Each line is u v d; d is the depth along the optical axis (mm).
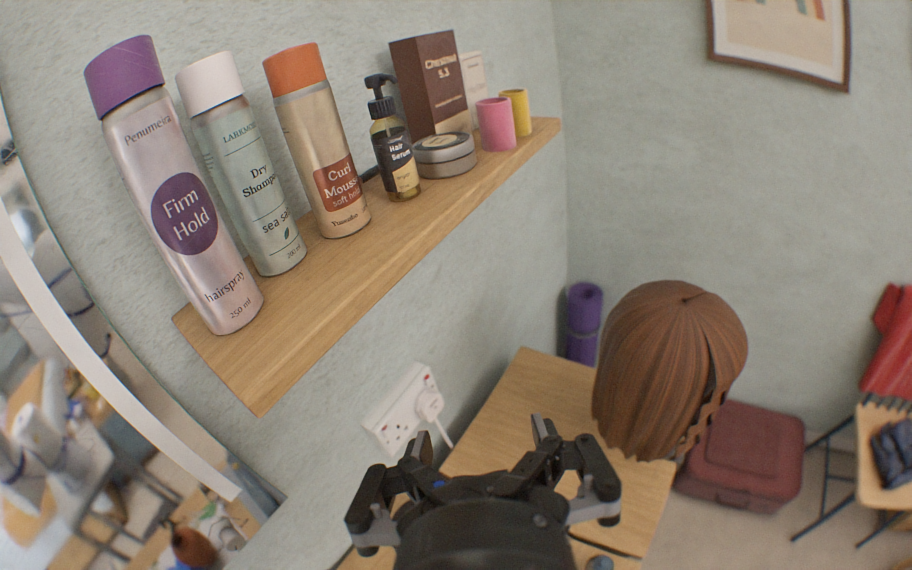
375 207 357
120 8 159
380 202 364
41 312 151
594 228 1149
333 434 495
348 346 491
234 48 266
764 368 1007
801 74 490
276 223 271
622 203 1038
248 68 286
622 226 1083
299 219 376
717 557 827
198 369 311
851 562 465
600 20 744
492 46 616
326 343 237
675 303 408
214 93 200
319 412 466
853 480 631
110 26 159
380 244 297
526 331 1075
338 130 277
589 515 144
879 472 444
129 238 234
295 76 234
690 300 410
